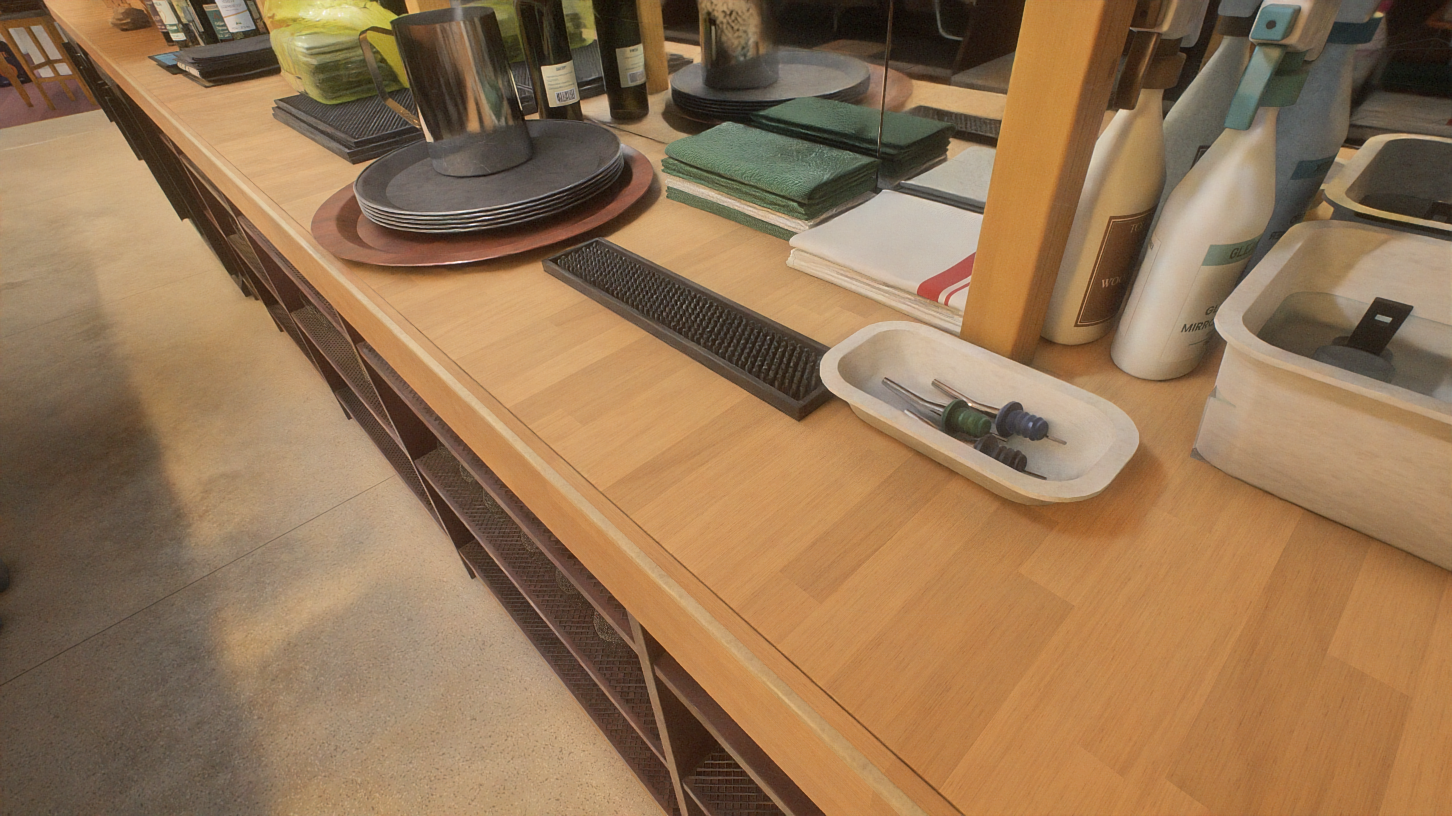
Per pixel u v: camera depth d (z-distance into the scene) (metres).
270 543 1.716
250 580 1.626
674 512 0.443
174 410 2.206
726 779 0.826
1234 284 0.469
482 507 1.215
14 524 1.833
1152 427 0.477
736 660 0.365
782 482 0.458
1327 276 0.491
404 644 1.459
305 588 1.596
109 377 2.392
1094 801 0.294
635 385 0.557
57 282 3.057
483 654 1.427
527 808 1.183
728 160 0.766
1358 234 0.472
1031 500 0.413
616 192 0.892
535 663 1.403
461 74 0.824
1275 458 0.404
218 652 1.474
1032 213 0.434
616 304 0.639
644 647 0.632
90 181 4.218
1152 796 0.294
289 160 1.113
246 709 1.364
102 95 3.245
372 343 0.792
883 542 0.413
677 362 0.579
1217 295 0.467
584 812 1.172
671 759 0.797
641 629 0.610
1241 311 0.401
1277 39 0.358
